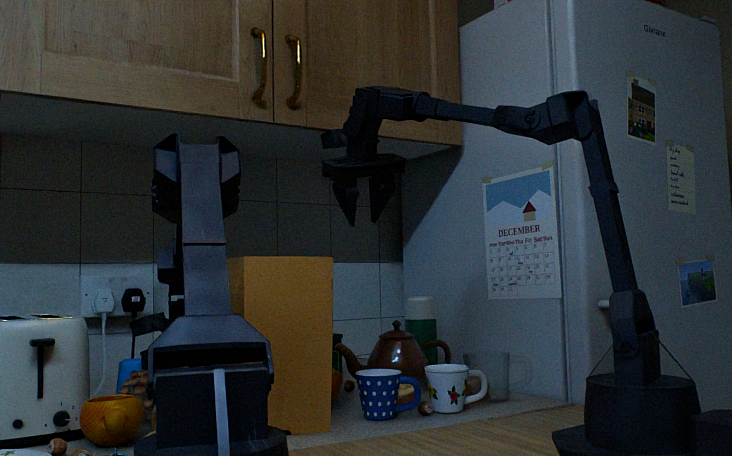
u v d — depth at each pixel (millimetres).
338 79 1336
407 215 1717
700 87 1492
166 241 1436
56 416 974
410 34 1445
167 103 1138
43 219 1307
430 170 1637
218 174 697
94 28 1083
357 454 777
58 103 1079
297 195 1620
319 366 1024
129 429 952
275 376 987
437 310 1599
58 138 1334
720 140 1520
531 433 862
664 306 1351
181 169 690
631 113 1341
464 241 1519
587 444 764
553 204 1290
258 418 528
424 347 1417
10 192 1279
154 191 753
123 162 1400
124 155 1403
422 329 1474
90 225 1354
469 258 1502
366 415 1107
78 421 1005
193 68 1176
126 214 1395
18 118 1168
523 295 1354
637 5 1384
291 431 1004
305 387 1013
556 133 850
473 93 1504
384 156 1107
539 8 1335
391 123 1396
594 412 757
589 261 1234
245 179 1549
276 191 1590
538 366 1314
